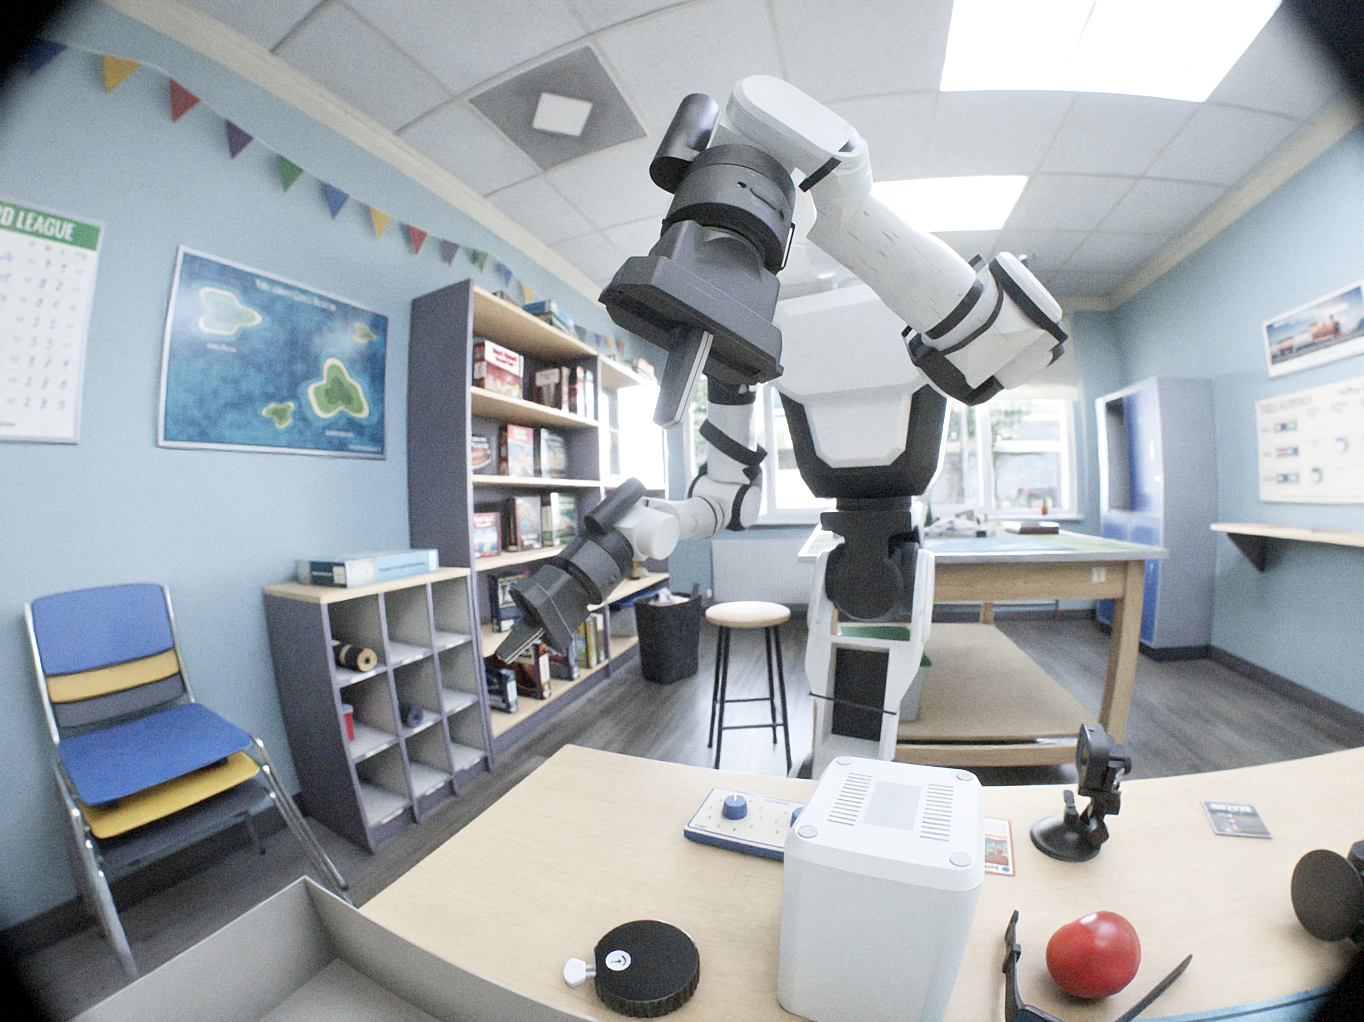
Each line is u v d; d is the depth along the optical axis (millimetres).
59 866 534
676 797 489
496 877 352
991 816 388
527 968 257
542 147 1773
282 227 1226
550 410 2294
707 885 350
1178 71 971
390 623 1582
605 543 608
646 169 1996
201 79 807
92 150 599
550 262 2794
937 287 315
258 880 934
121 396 831
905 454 574
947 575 1391
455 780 1541
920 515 720
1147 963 176
